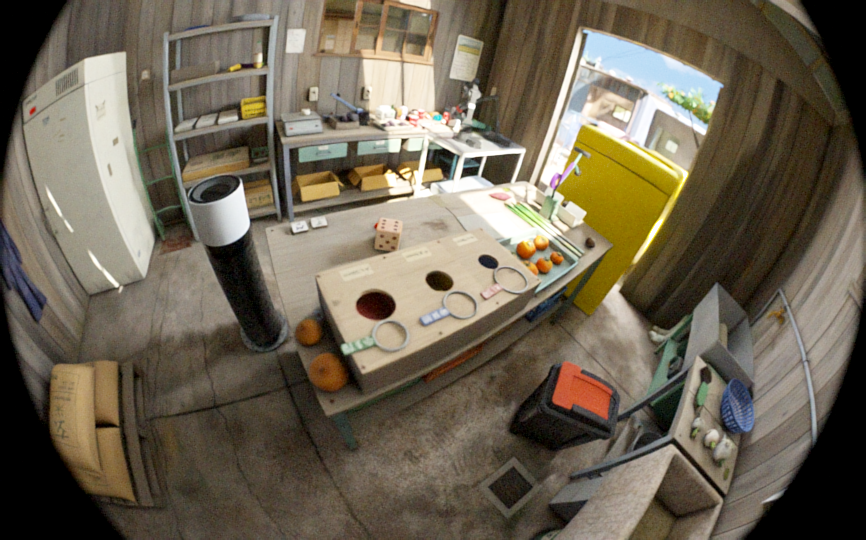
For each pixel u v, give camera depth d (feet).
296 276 2.662
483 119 10.736
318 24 5.473
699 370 2.378
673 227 5.648
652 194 4.541
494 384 4.617
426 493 2.798
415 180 9.217
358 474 2.874
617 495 1.513
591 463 3.223
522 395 4.467
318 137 5.881
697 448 1.377
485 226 4.128
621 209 5.217
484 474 3.149
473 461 3.337
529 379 4.777
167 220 5.682
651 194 4.560
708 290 4.812
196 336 3.774
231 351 3.870
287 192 6.243
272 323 4.129
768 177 2.790
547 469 3.209
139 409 1.984
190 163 5.080
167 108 3.471
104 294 3.128
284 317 4.850
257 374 3.727
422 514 2.486
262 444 2.779
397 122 7.667
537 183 10.053
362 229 3.524
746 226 3.630
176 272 4.702
